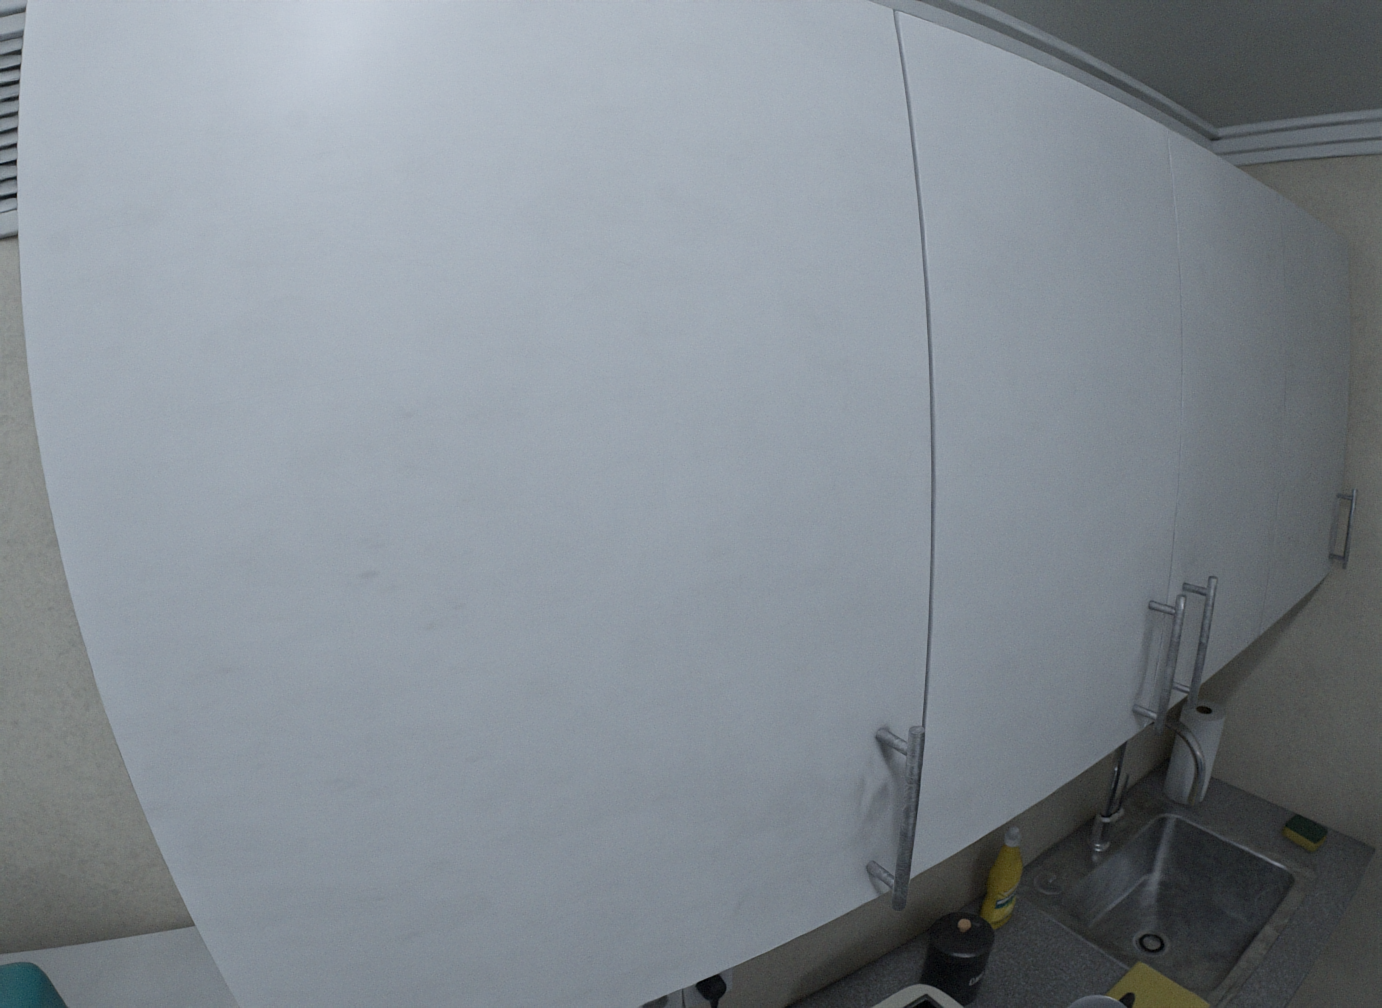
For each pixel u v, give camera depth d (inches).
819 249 15.94
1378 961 37.78
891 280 17.02
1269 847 44.49
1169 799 54.51
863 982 42.40
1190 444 26.00
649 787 16.81
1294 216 30.15
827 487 17.31
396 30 11.01
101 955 20.63
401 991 14.98
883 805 20.78
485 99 12.09
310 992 13.94
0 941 20.25
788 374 16.21
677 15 13.25
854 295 16.61
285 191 10.95
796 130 15.06
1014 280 19.06
